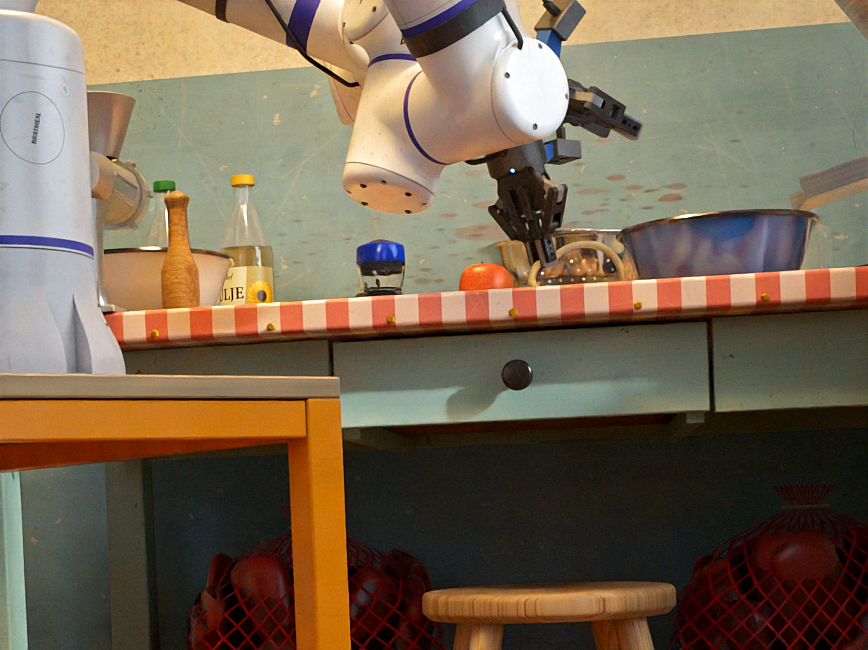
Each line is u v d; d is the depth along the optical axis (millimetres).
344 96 2156
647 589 1922
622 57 2640
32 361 1265
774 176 2609
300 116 2721
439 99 1711
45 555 2808
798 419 2489
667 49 2629
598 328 1904
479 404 1927
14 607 2023
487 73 1659
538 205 2189
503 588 2102
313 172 2720
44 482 2805
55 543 2805
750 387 1881
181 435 1208
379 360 1943
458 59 1659
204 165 2747
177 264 1954
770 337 1877
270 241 2734
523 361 1885
